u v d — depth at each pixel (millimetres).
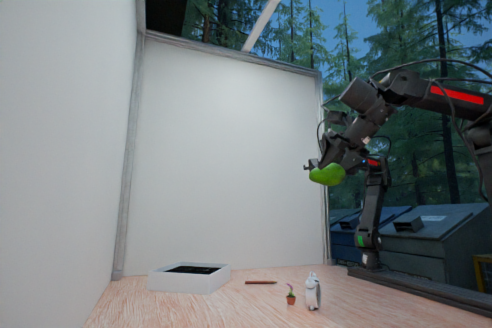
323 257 1221
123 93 802
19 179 216
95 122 464
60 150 303
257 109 1249
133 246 955
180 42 1139
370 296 707
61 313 363
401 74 565
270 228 1161
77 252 415
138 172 1008
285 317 553
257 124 1234
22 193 223
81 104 371
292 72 1363
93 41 409
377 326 511
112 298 676
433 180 12595
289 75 1355
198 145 1113
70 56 312
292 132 1296
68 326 406
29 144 228
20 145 214
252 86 1263
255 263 1107
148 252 969
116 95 672
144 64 1094
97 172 516
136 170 1007
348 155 662
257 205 1159
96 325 508
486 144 593
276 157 1238
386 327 507
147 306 616
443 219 2129
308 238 1219
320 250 1230
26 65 214
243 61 1271
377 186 1015
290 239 1185
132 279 885
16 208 216
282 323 521
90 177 460
